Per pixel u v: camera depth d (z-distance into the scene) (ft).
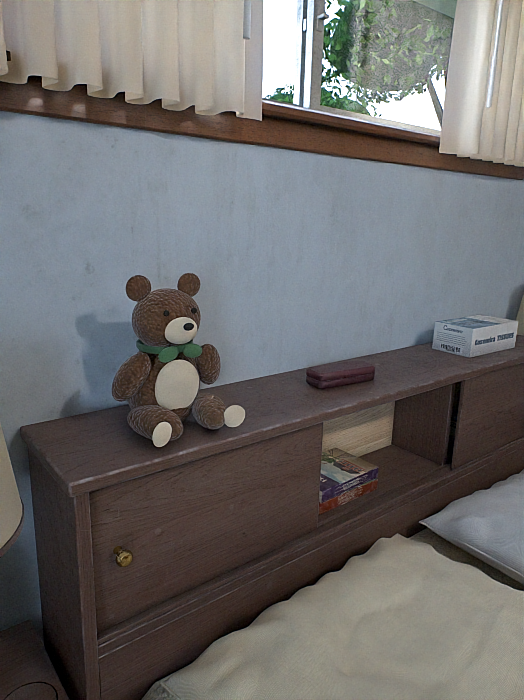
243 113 3.061
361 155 4.122
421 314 5.130
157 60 2.703
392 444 5.088
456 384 5.637
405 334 5.035
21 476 3.024
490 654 2.543
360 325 4.599
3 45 2.255
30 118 2.677
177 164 3.225
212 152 3.356
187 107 2.943
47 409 3.037
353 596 2.996
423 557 3.357
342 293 4.373
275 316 3.969
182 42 2.917
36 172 2.745
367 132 4.061
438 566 3.292
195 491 2.904
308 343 4.246
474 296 5.665
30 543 3.140
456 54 4.375
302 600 2.947
